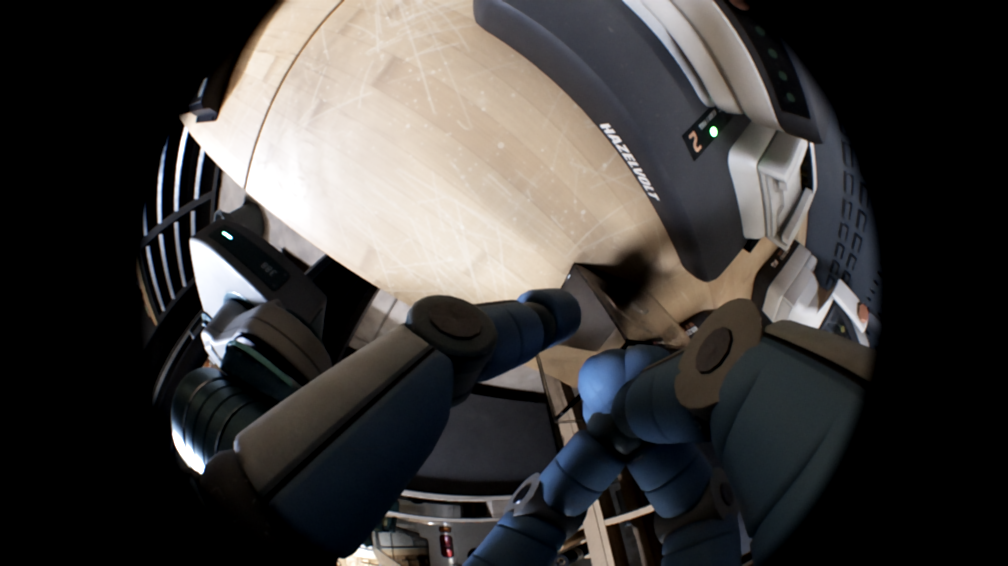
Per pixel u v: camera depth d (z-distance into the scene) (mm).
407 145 96
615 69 57
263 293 161
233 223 149
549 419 1697
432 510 1749
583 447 54
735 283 188
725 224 104
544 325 72
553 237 138
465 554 1311
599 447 52
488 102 89
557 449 1472
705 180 87
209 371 53
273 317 117
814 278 99
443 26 57
